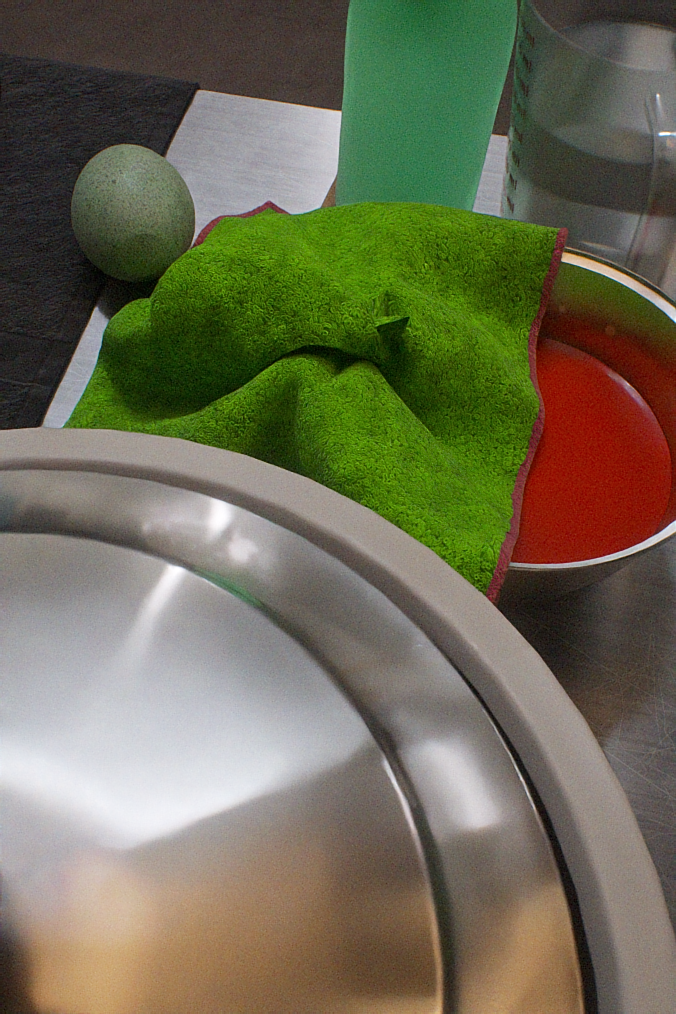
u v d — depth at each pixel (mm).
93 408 482
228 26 2079
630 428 472
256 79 1993
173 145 629
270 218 471
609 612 468
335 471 404
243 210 600
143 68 2006
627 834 240
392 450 409
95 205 525
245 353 435
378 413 416
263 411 429
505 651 263
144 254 529
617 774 429
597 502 451
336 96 1970
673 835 417
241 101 651
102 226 525
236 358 439
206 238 548
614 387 484
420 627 268
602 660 456
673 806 423
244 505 285
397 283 452
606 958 225
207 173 616
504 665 260
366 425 412
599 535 442
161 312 435
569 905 241
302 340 425
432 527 389
